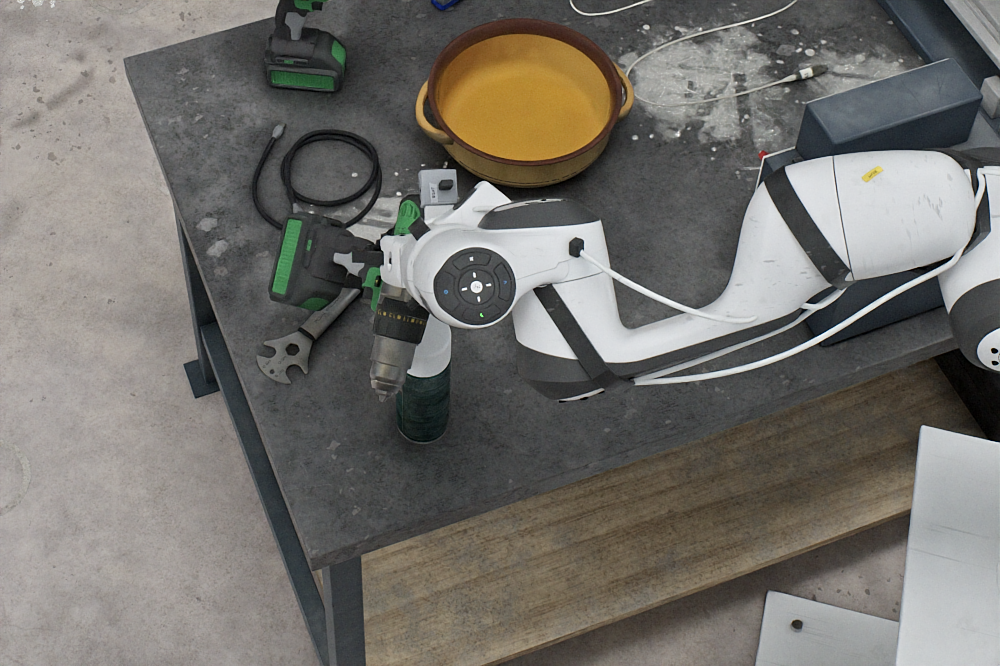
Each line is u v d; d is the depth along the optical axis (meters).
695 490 2.626
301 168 2.344
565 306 1.593
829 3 2.505
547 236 1.593
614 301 1.624
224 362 2.826
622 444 2.056
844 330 2.112
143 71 2.469
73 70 3.497
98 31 3.564
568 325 1.593
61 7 3.613
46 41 3.552
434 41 2.485
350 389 2.119
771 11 2.499
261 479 2.686
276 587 2.763
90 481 2.897
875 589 2.720
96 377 3.029
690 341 1.581
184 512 2.854
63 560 2.806
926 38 2.427
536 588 2.534
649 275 2.211
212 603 2.749
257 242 2.267
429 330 1.950
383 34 2.498
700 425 2.070
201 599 2.754
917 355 2.136
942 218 1.497
